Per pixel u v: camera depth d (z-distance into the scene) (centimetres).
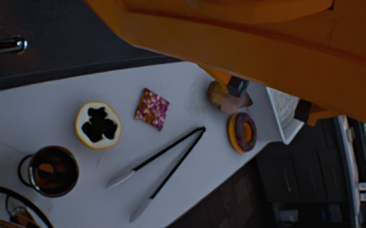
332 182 166.6
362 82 6.6
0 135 24.1
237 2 5.3
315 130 166.8
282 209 218.5
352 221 153.1
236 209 198.3
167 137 42.0
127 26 13.0
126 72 38.9
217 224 177.9
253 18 5.5
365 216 194.7
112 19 12.8
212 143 50.2
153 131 40.2
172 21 10.1
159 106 41.3
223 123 54.4
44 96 28.8
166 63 46.0
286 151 188.5
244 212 205.6
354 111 8.1
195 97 49.5
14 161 24.7
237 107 48.6
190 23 9.5
